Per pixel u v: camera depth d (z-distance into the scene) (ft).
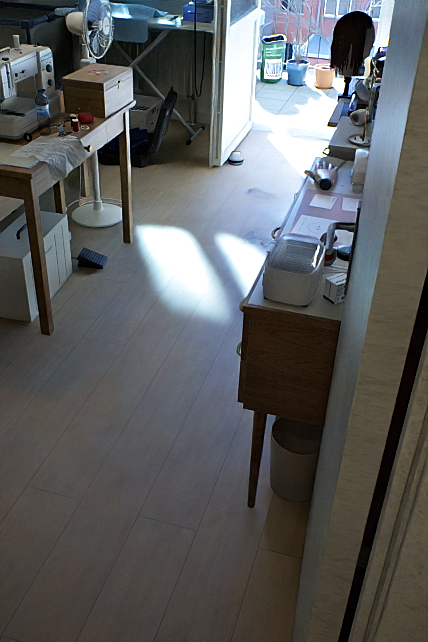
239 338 9.556
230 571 6.404
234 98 15.013
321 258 5.716
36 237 8.598
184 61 16.469
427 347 1.618
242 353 5.950
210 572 6.388
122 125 10.587
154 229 12.291
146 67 16.828
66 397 8.387
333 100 19.511
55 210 12.809
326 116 18.227
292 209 7.269
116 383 8.644
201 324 9.814
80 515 6.889
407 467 1.829
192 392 8.548
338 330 5.519
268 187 14.074
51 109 9.529
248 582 6.313
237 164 15.029
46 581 6.249
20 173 8.036
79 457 7.555
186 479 7.340
